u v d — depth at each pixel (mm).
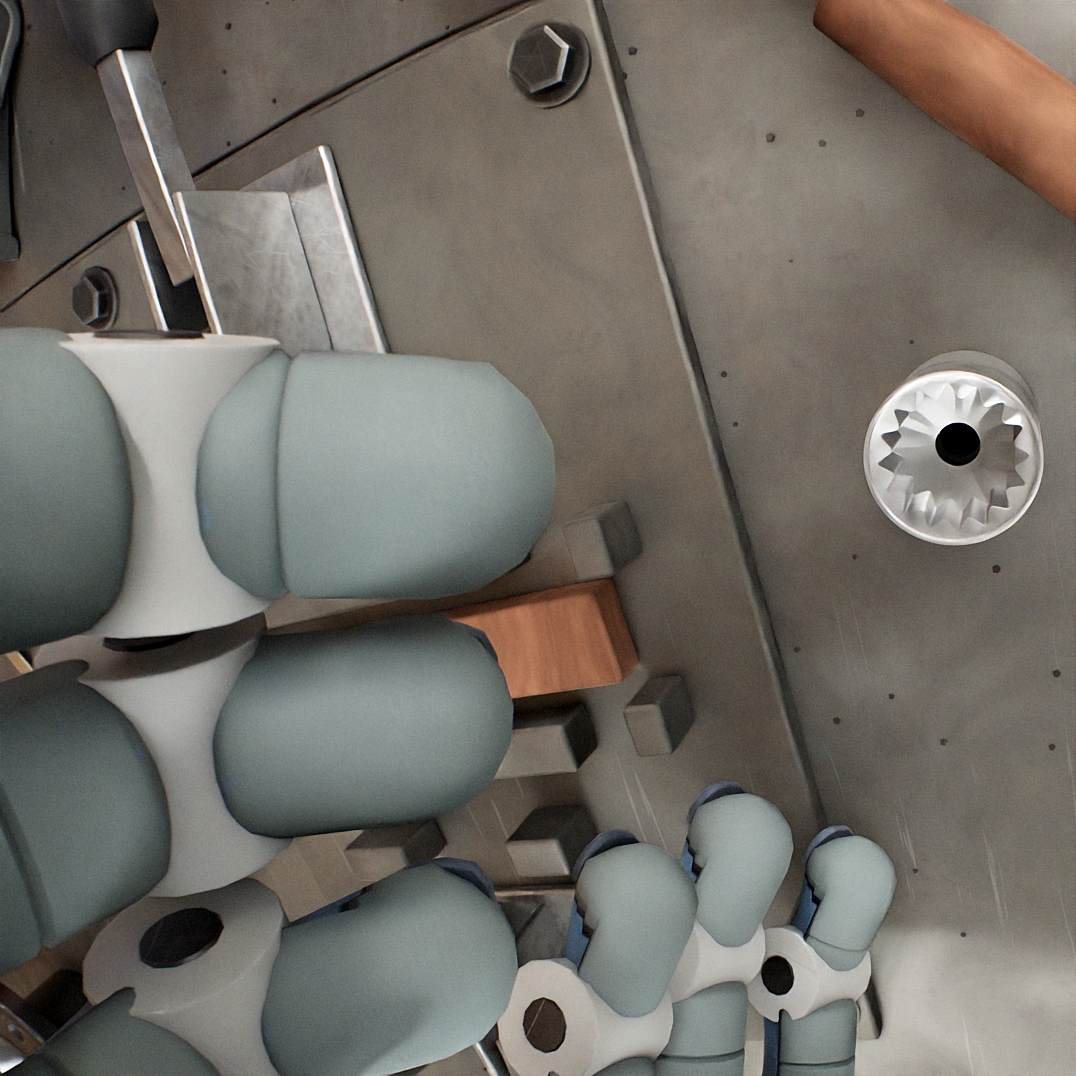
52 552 55
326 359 72
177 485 65
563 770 231
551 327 199
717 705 229
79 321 238
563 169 184
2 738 65
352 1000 90
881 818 241
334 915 94
